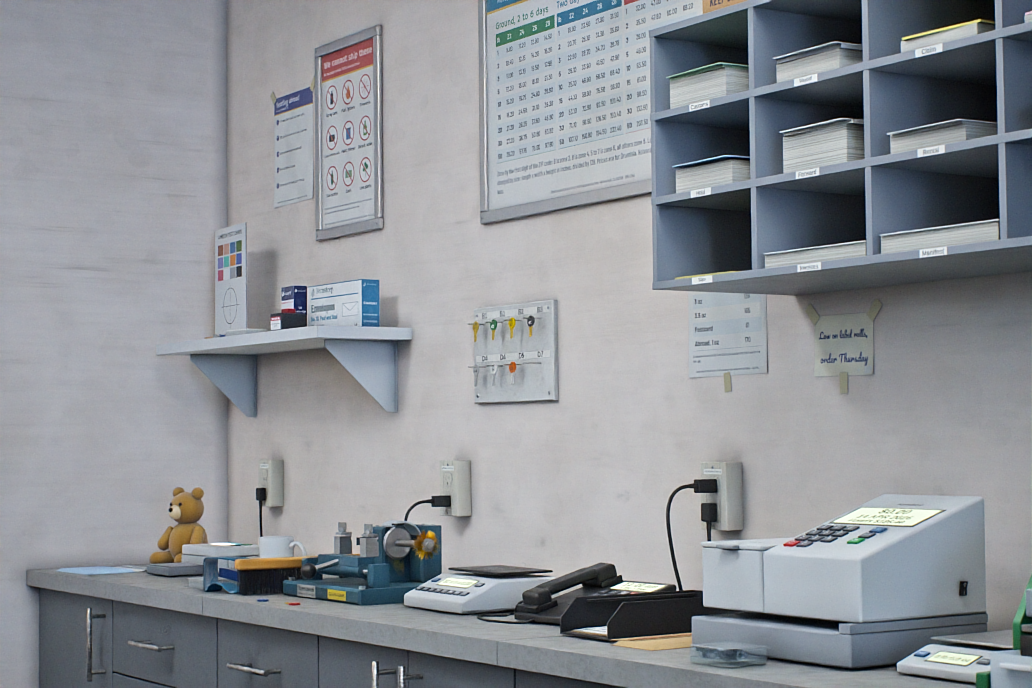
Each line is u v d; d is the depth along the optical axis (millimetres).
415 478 4332
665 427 3567
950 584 2673
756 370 3351
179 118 5141
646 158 3624
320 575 3972
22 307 4883
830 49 2777
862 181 2854
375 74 4498
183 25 5160
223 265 4977
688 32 3095
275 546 4398
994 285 2898
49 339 4918
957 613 2678
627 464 3664
